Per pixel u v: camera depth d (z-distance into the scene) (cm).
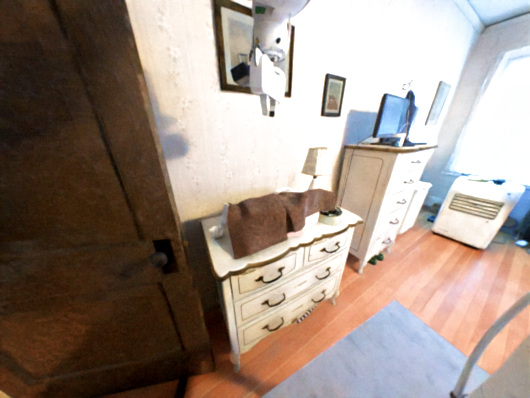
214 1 62.4
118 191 43.7
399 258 162.7
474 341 98.4
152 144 39.9
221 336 102.0
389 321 38.8
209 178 86.2
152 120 39.3
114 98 35.2
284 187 106.5
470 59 209.1
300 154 113.7
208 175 85.3
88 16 30.0
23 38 30.0
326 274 95.3
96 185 41.7
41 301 53.4
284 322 90.7
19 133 35.2
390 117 115.3
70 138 37.0
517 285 133.4
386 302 121.2
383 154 110.6
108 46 32.0
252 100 84.0
